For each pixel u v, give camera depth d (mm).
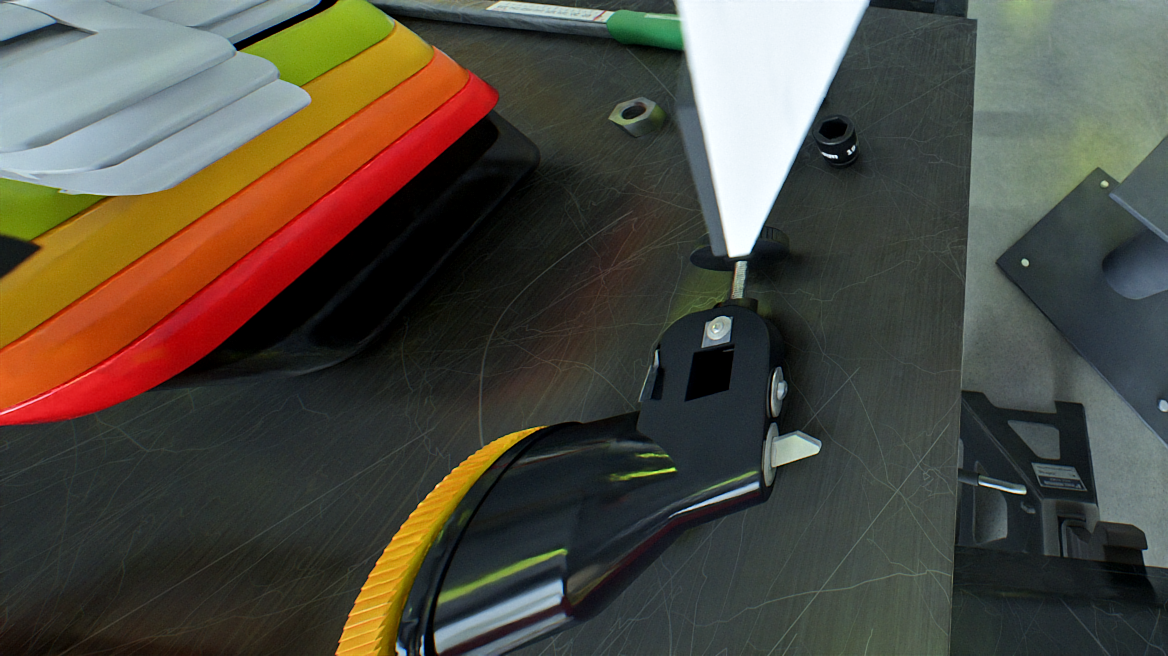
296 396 166
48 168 93
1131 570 279
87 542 135
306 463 152
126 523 138
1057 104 1176
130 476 146
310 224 144
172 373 120
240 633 125
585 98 297
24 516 138
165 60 106
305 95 136
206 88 113
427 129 177
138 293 113
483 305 195
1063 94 1212
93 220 107
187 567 133
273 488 147
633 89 308
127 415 157
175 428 156
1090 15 1584
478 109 197
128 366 113
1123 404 651
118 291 110
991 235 848
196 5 117
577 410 171
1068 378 670
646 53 340
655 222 233
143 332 114
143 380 116
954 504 161
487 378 175
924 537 153
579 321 194
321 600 131
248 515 142
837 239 236
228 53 114
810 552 148
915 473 166
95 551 134
